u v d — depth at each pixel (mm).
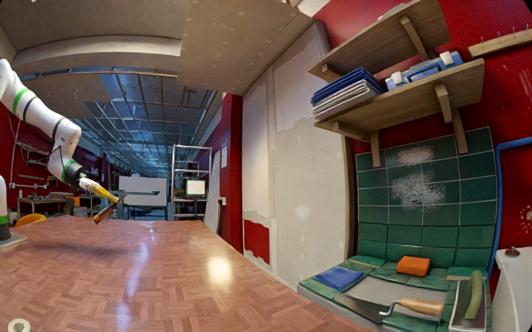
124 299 238
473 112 271
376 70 586
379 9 523
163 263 488
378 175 638
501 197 170
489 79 175
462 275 216
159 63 1781
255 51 1255
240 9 820
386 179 603
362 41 443
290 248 1089
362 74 397
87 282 232
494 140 204
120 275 333
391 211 570
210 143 3786
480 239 221
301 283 501
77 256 330
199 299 316
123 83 2361
